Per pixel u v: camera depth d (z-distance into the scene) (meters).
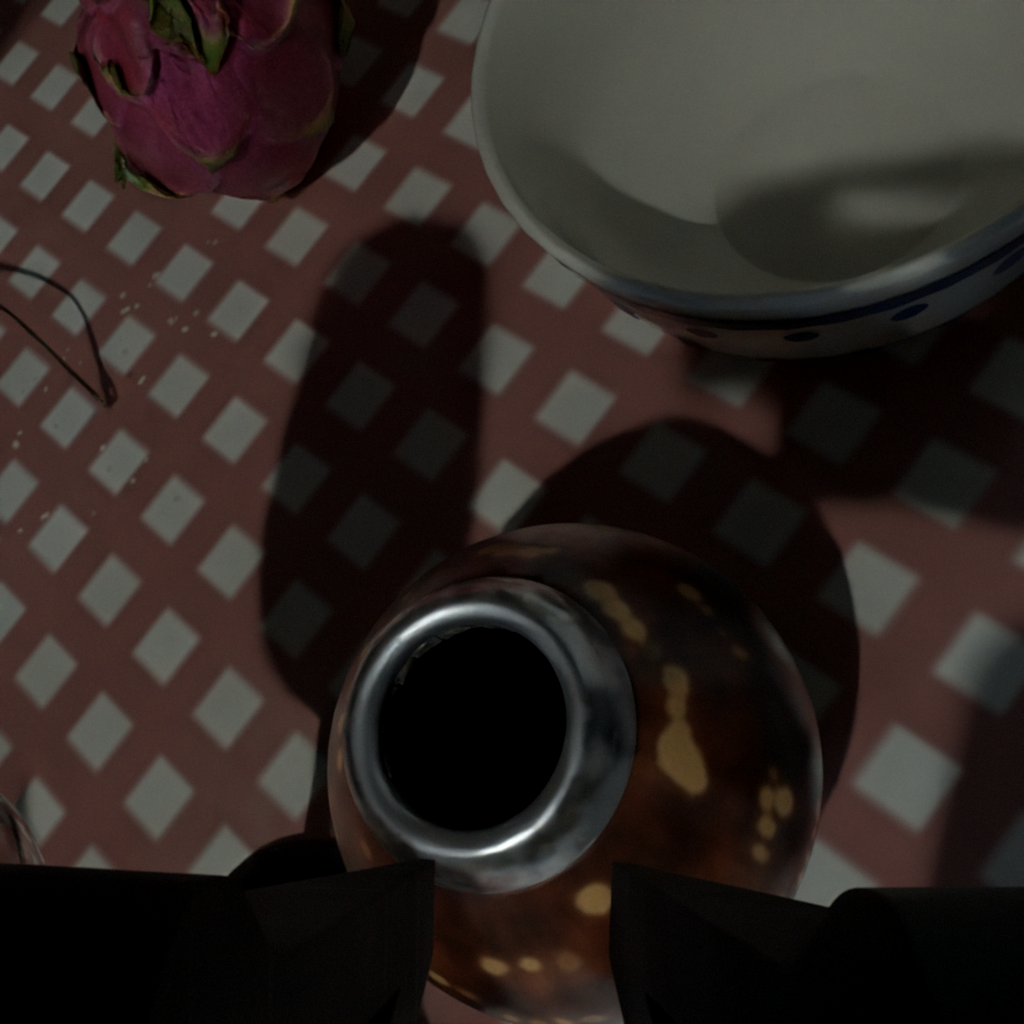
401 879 0.108
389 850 0.188
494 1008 0.205
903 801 0.243
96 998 0.052
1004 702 0.242
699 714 0.191
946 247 0.207
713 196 0.303
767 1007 0.073
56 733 0.331
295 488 0.330
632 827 0.183
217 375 0.357
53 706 0.335
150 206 0.396
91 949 0.053
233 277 0.369
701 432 0.290
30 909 0.055
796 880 0.208
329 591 0.314
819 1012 0.065
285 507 0.329
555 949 0.189
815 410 0.280
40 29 0.457
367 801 0.186
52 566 0.354
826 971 0.064
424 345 0.331
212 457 0.346
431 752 0.261
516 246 0.332
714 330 0.237
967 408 0.267
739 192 0.300
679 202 0.300
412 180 0.355
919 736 0.246
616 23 0.298
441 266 0.339
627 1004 0.115
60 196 0.415
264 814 0.297
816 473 0.275
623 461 0.295
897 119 0.291
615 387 0.303
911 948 0.054
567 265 0.238
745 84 0.307
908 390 0.274
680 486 0.286
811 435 0.279
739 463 0.283
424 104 0.365
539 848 0.177
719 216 0.300
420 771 0.258
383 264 0.348
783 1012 0.070
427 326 0.333
